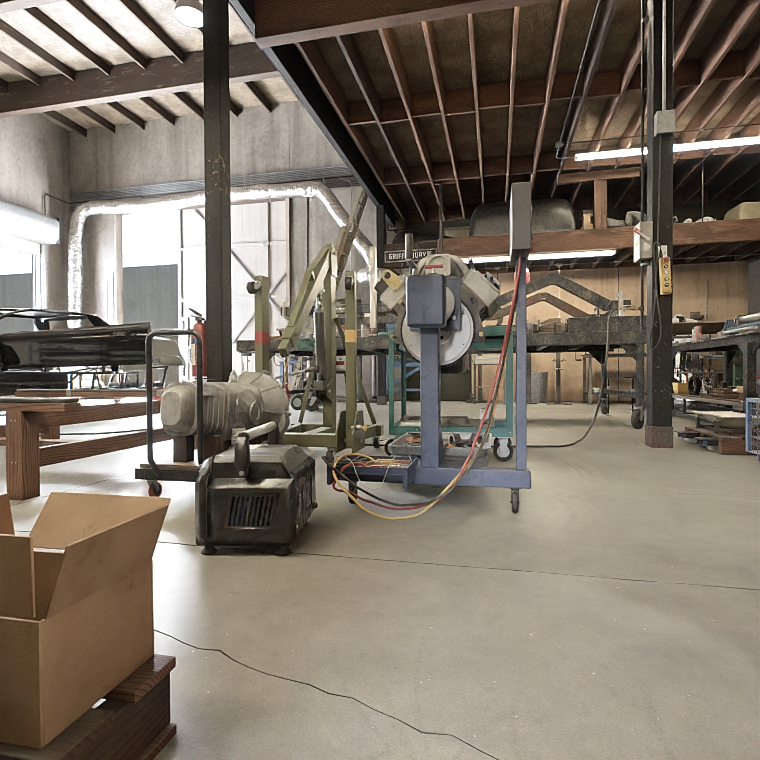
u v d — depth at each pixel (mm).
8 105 10096
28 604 573
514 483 1948
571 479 2590
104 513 826
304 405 3799
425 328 2015
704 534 1698
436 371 2008
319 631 1071
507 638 1038
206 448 2182
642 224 3650
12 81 10061
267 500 1590
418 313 1895
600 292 9534
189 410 2055
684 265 9207
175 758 718
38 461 2288
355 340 3074
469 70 5586
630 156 7437
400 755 721
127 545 686
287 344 2828
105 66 9461
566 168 7639
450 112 5989
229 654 984
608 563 1444
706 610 1156
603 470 2824
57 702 598
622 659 960
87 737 600
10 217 10130
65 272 12028
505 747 736
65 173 12033
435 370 2009
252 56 8901
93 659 652
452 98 5981
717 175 8601
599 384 9565
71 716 618
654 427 3658
